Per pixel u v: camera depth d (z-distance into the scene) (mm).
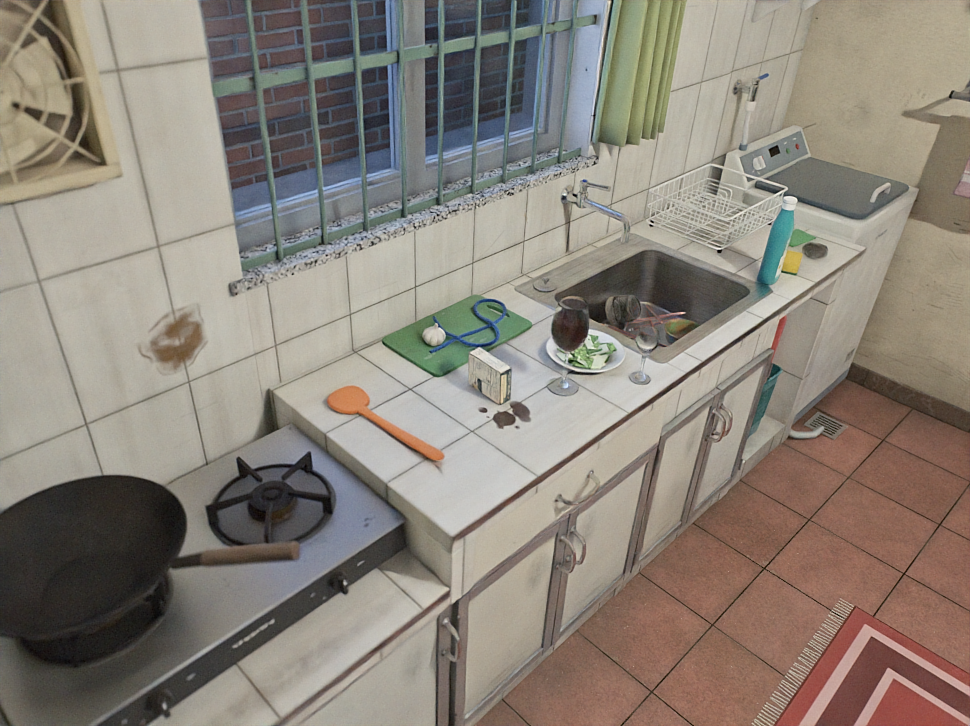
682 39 2278
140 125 1274
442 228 1892
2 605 1186
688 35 2292
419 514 1433
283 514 1458
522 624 1828
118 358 1425
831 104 2879
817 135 2956
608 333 1951
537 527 1642
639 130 2137
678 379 1805
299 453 1603
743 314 2061
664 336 2295
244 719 1232
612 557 2071
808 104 2936
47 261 1263
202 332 1527
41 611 1209
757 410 2655
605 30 2011
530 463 1542
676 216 2527
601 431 1635
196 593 1307
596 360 1813
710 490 2446
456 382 1759
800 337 2642
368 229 1741
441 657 1588
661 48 2050
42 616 1198
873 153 2840
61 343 1338
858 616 2242
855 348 3113
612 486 1842
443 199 1888
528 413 1674
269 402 1745
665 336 2238
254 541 1401
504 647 1809
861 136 2847
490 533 1502
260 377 1684
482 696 1840
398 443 1577
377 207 1851
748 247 2402
